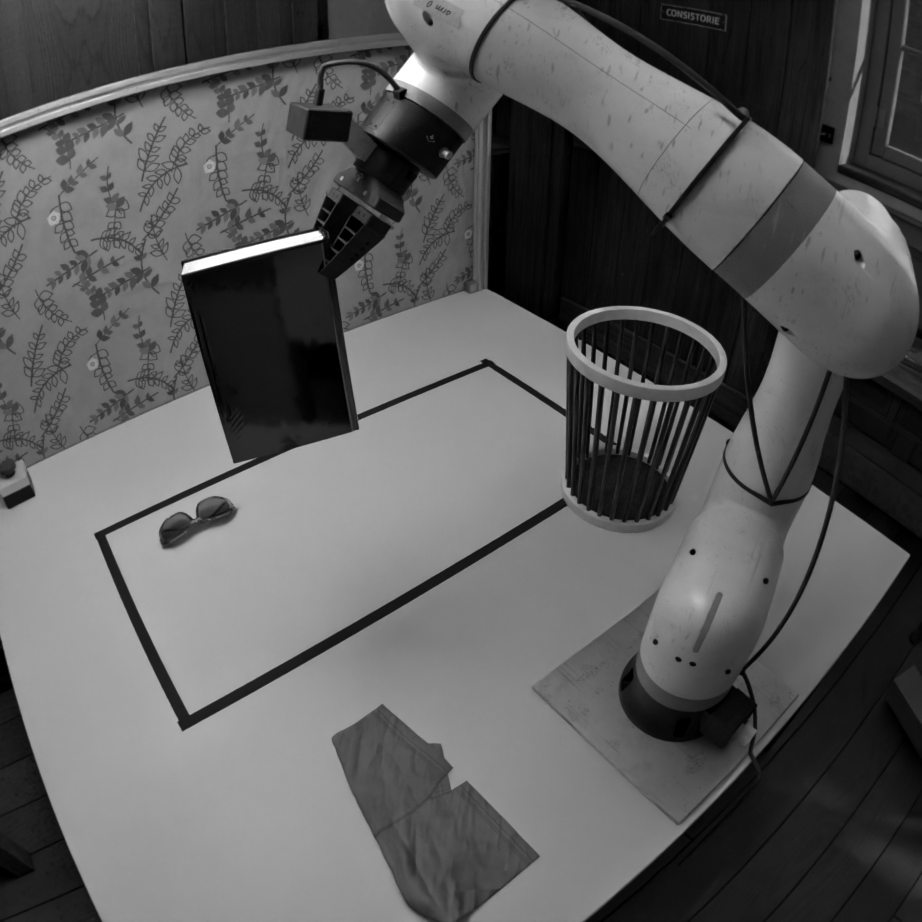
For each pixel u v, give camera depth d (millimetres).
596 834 729
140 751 790
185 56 1072
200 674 893
